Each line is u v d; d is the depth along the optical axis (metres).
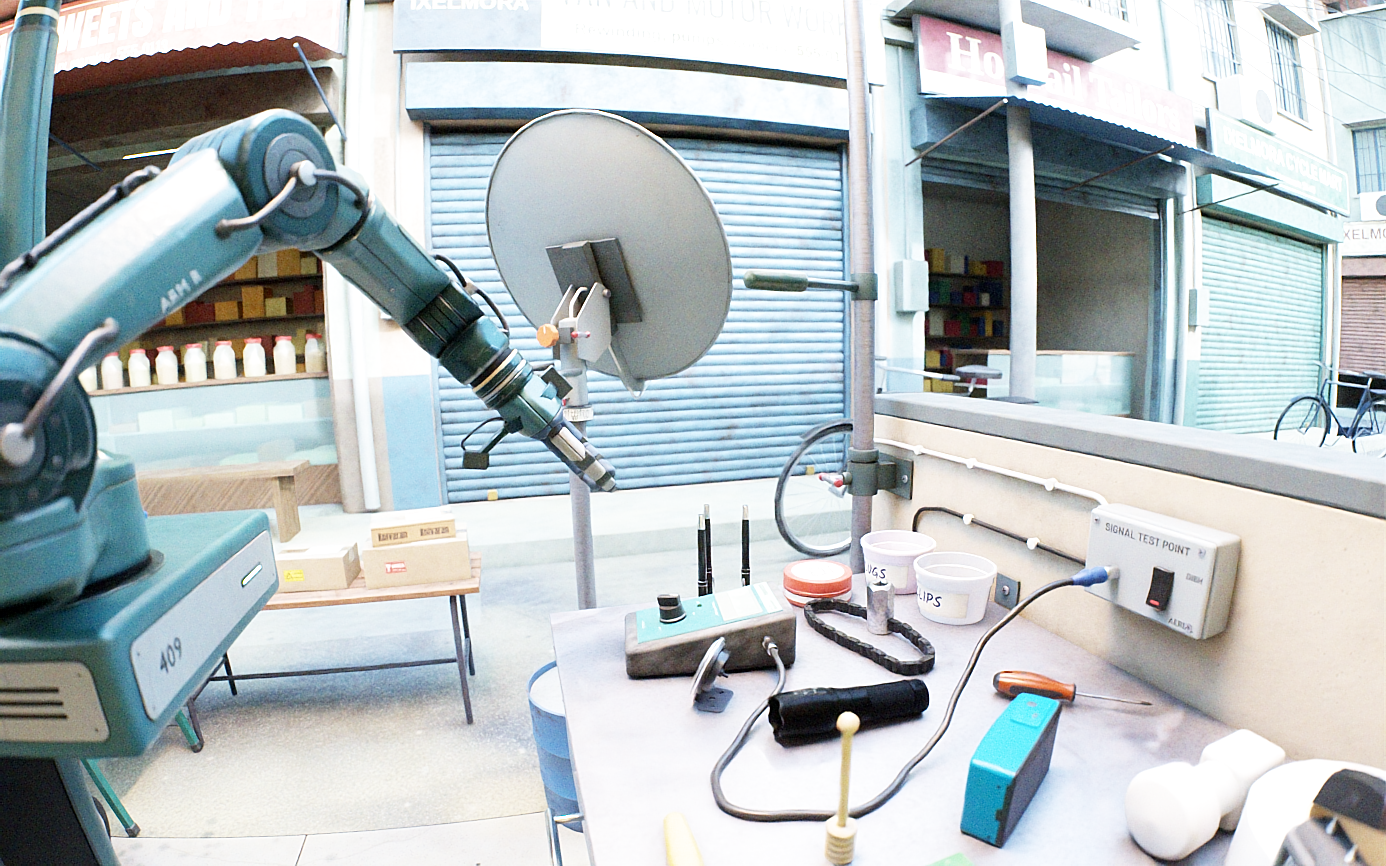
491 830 1.376
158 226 0.273
